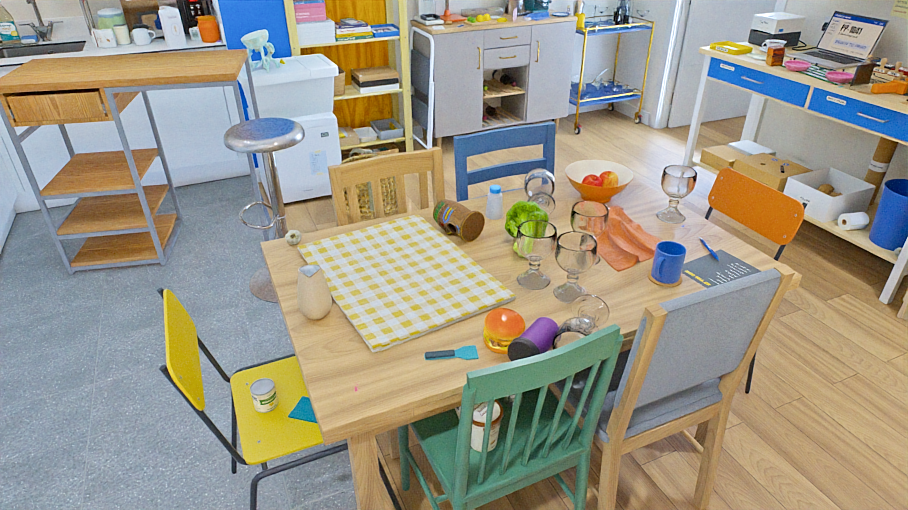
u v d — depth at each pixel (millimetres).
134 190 2927
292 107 3551
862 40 3136
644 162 4326
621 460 2078
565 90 4603
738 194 2178
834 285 2983
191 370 1440
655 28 4691
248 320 2762
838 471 2035
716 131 4867
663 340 1358
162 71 2761
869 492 1964
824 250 3270
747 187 2146
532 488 1983
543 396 1314
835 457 2085
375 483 1445
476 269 1718
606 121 5086
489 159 4386
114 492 1977
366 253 1805
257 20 3588
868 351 2559
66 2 3742
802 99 3006
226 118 3847
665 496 1955
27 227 3533
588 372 1749
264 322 2749
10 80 2644
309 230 3487
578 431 1605
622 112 5258
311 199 3834
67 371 2475
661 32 4642
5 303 2884
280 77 3397
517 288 1663
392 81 4152
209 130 3840
